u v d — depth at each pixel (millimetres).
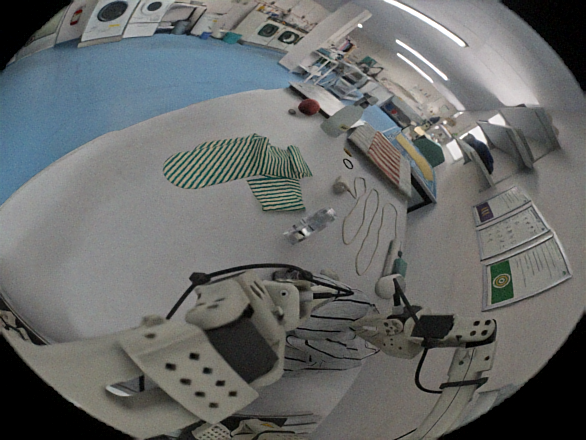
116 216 223
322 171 523
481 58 914
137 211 245
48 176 167
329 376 239
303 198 435
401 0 794
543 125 365
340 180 486
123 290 182
